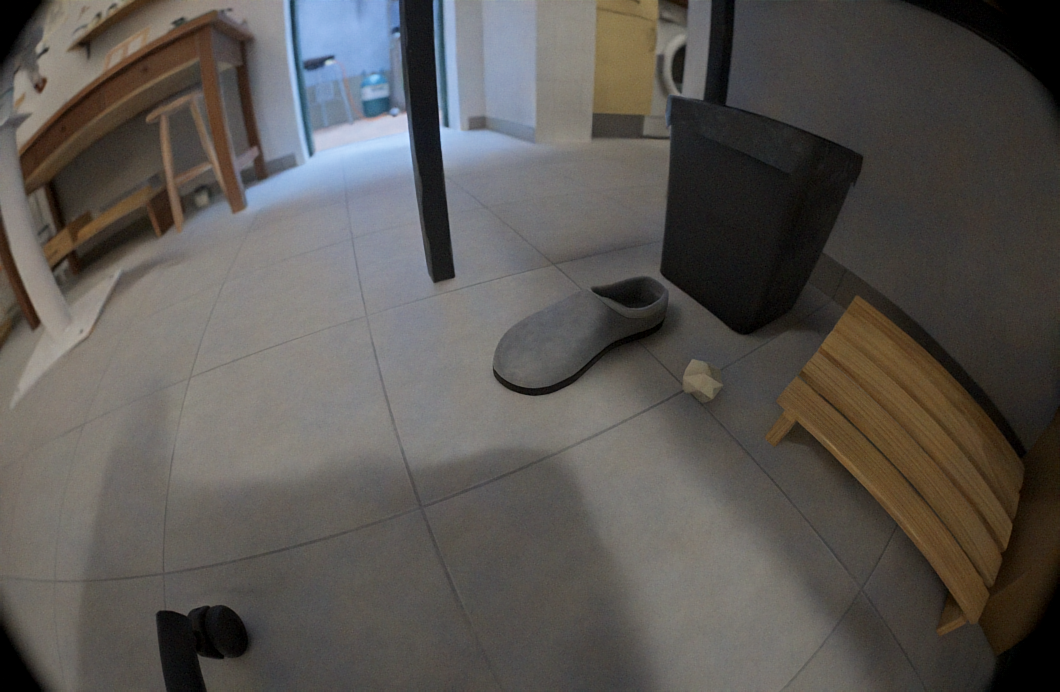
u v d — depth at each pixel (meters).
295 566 0.256
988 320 0.246
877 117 0.347
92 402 0.363
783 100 0.519
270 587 0.235
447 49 1.635
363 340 0.494
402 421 0.391
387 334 0.503
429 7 0.326
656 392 0.420
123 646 0.114
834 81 0.391
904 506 0.204
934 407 0.245
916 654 0.107
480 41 1.559
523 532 0.299
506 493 0.329
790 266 0.419
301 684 0.173
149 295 0.647
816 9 0.325
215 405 0.393
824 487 0.300
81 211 0.870
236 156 1.350
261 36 1.026
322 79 2.788
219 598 0.212
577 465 0.351
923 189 0.320
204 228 0.988
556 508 0.316
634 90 1.523
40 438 0.259
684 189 0.488
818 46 0.376
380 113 3.080
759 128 0.324
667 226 0.556
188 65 0.620
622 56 1.376
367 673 0.194
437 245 0.560
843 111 0.409
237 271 0.685
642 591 0.252
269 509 0.296
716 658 0.196
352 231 0.792
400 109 3.016
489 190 0.970
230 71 1.055
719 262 0.483
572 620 0.238
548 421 0.392
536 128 1.453
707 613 0.229
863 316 0.359
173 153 1.122
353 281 0.616
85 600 0.122
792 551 0.255
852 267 0.524
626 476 0.339
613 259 0.662
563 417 0.396
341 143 1.957
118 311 0.603
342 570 0.261
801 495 0.299
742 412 0.391
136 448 0.317
